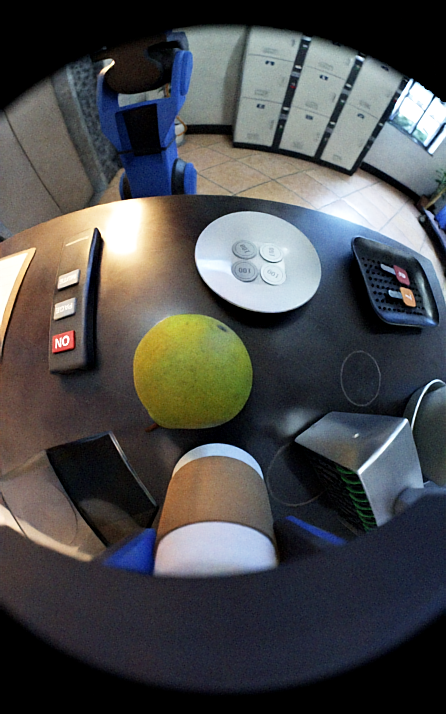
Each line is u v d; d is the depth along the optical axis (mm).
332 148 1116
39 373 146
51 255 167
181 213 184
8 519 98
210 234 161
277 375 162
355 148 1012
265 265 168
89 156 760
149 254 172
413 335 182
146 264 170
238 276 164
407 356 176
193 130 1324
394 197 1475
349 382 165
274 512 142
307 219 195
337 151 1133
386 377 169
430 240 1403
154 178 335
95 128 600
